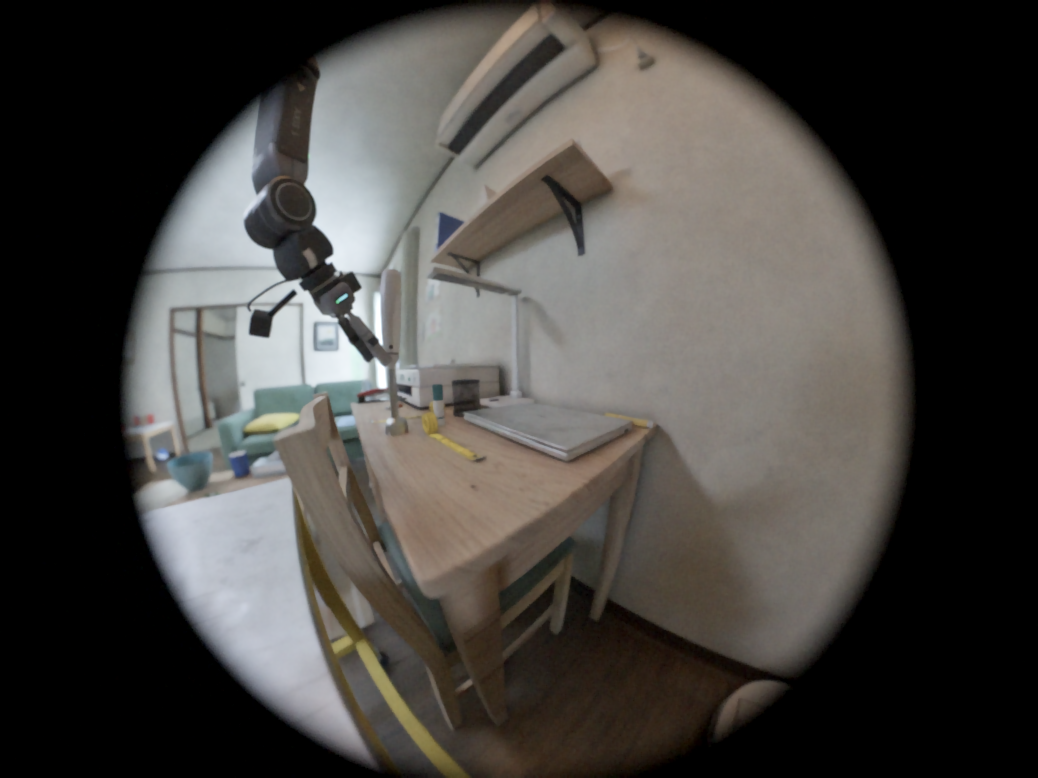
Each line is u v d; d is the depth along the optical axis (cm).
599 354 58.4
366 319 290.5
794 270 23.0
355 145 80.3
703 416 40.6
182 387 163.7
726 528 36.4
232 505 18.3
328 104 47.6
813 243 18.9
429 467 28.1
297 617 9.2
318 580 29.2
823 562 19.0
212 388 282.8
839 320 18.5
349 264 238.1
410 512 18.4
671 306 42.9
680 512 44.8
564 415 49.0
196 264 108.3
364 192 124.7
